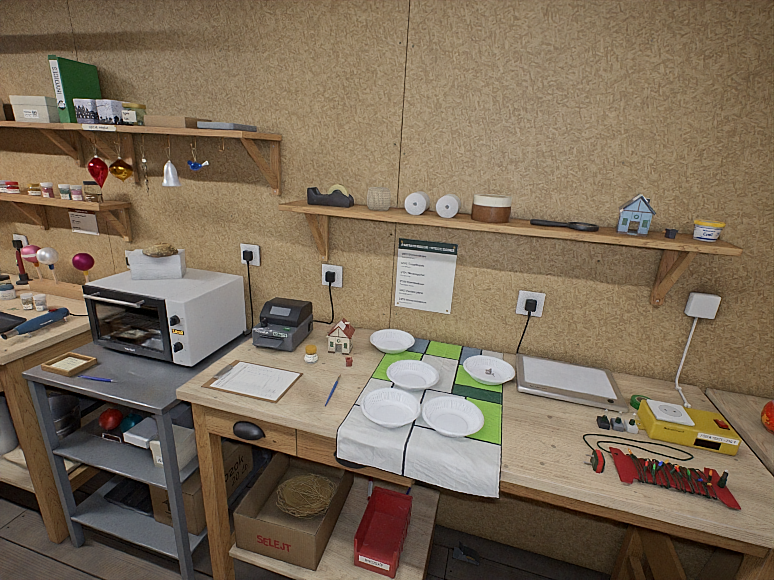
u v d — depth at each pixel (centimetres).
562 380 122.9
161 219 169.3
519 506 161.8
